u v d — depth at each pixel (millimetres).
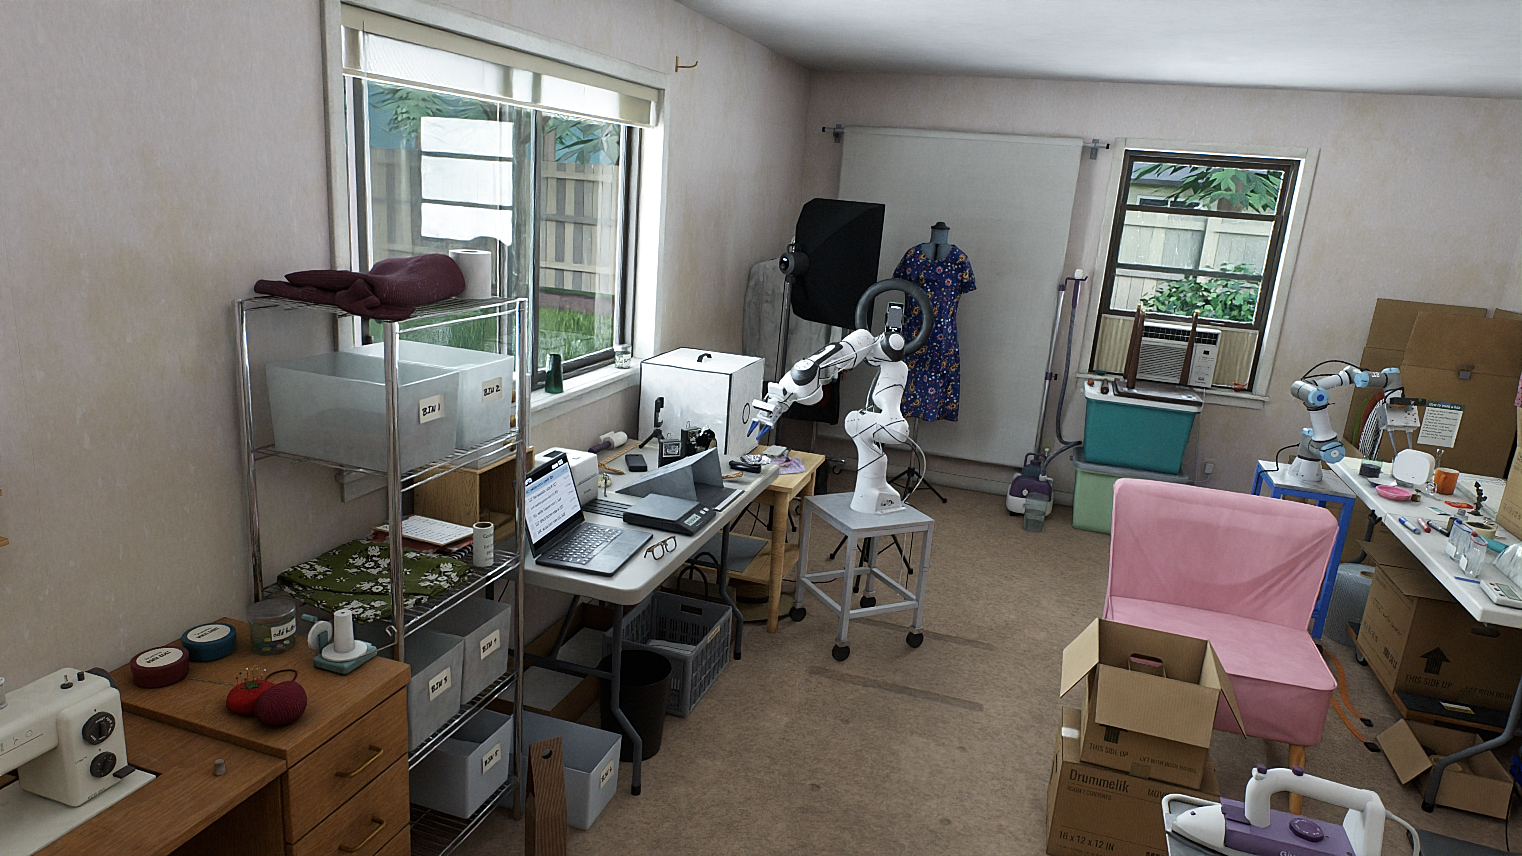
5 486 1594
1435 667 3443
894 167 5539
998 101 5409
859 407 5921
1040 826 2797
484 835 2583
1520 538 3379
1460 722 3320
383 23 2295
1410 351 4477
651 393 3815
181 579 1956
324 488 2311
